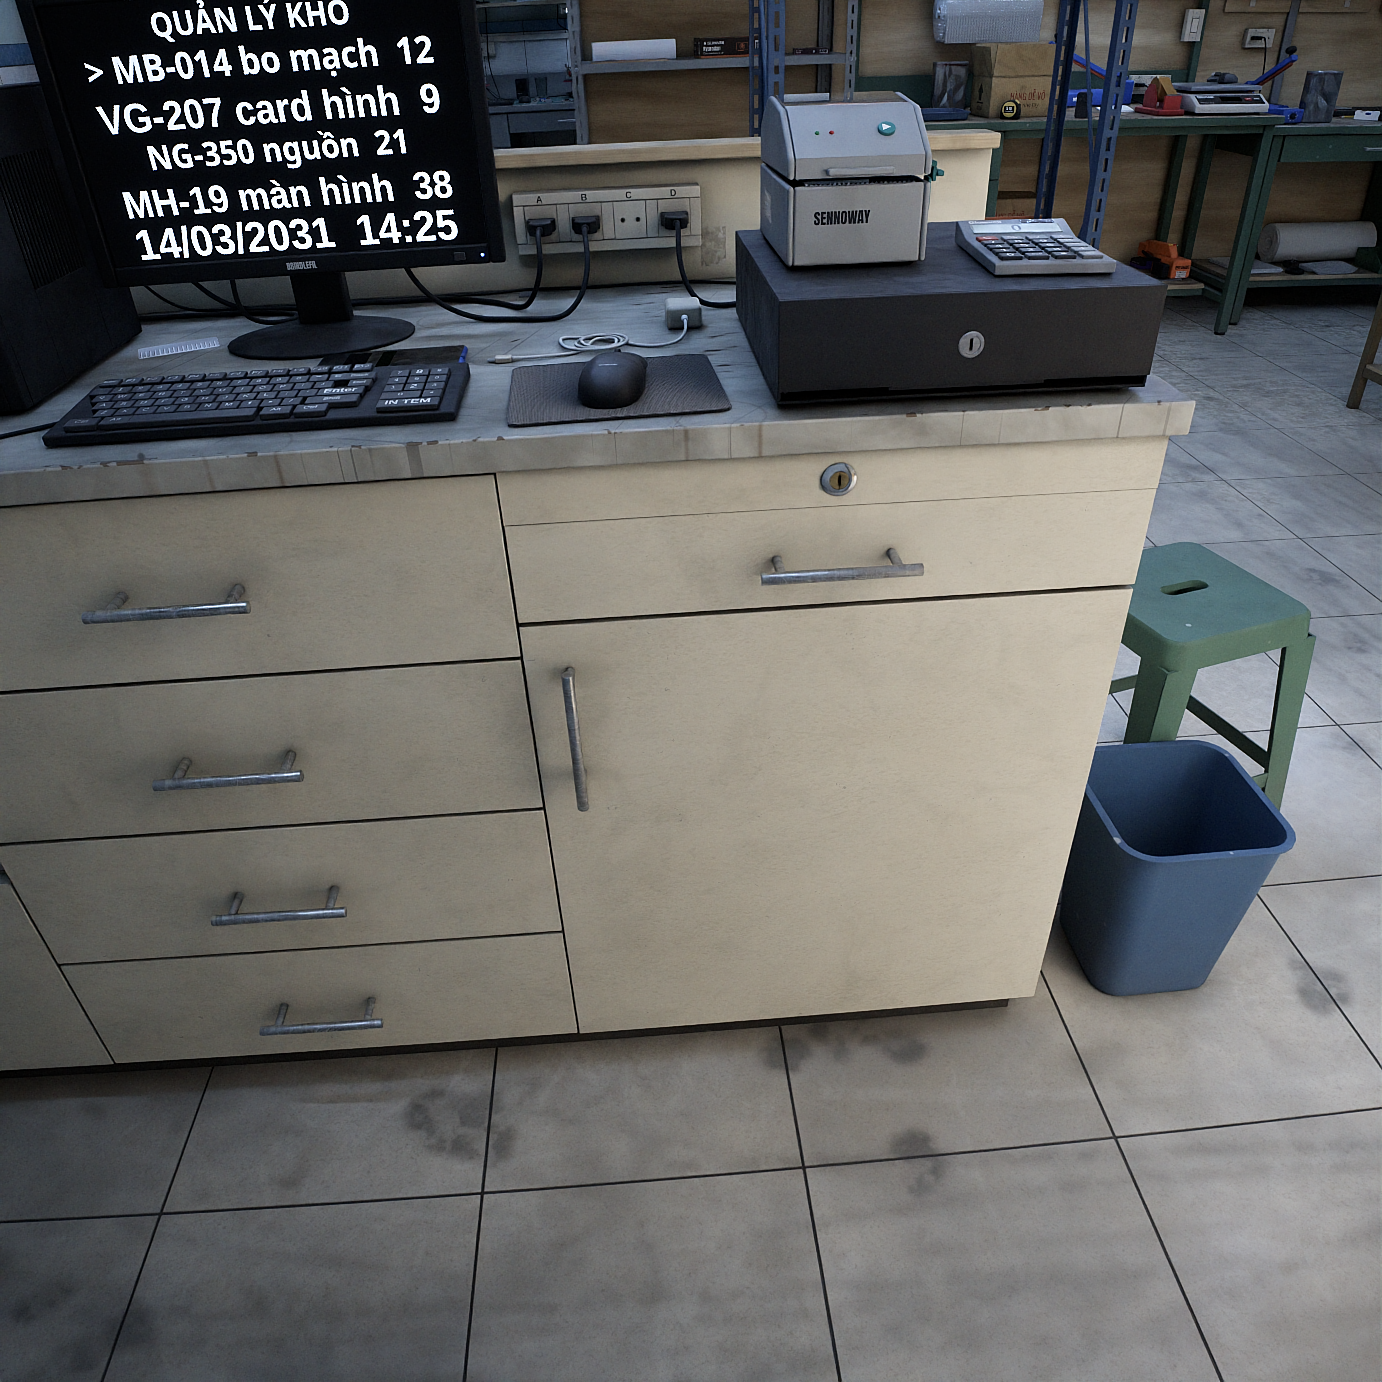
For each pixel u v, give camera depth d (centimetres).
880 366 86.4
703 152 122.9
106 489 85.5
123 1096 135.0
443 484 88.7
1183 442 321.9
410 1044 130.9
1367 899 156.6
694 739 106.2
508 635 97.6
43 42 96.2
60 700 98.2
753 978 128.0
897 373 86.9
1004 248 91.1
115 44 97.2
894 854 117.5
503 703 102.0
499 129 550.3
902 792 112.2
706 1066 136.6
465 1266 115.0
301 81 100.3
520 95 582.9
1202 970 140.5
